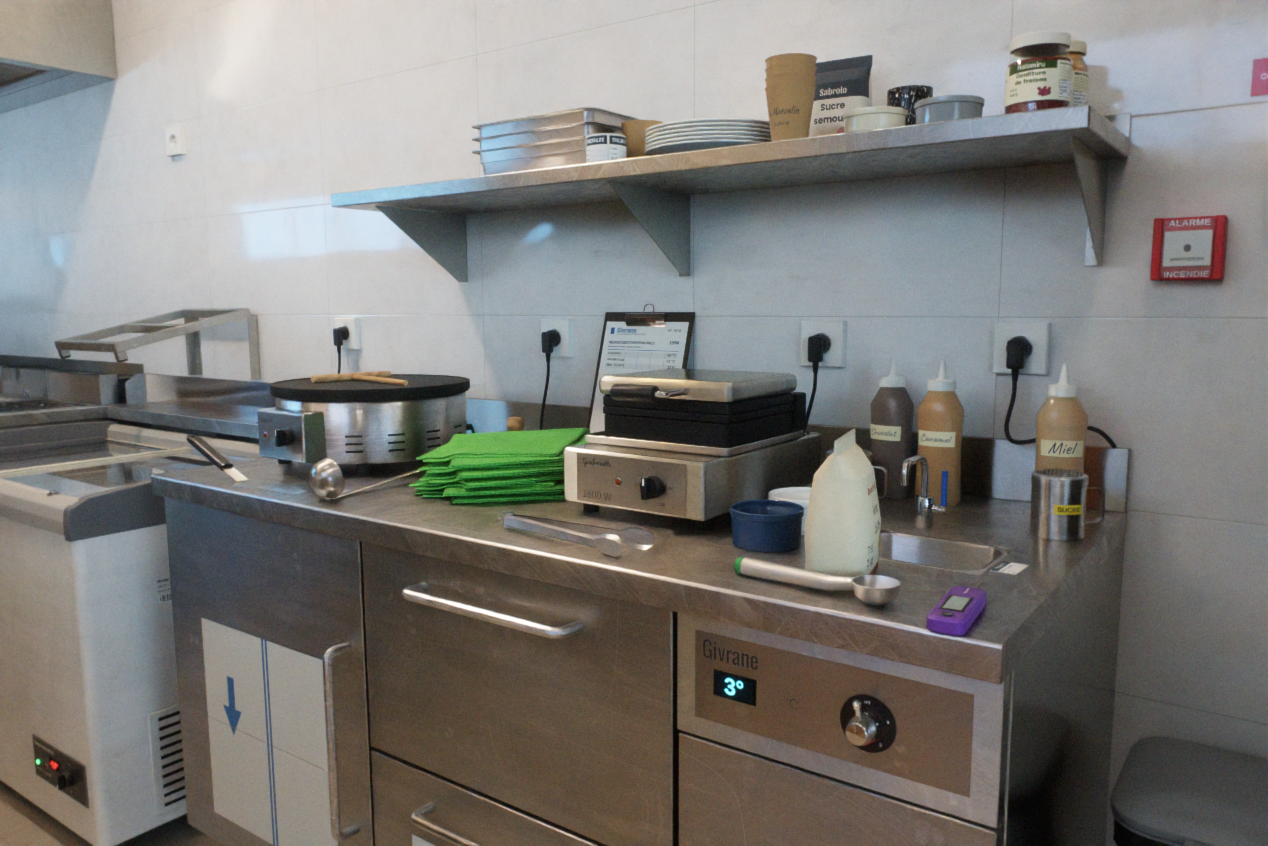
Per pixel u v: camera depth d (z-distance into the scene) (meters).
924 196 1.600
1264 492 1.359
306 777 1.648
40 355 3.702
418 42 2.276
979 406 1.584
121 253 3.237
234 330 2.880
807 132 1.477
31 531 2.038
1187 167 1.372
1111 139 1.296
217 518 1.730
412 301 2.390
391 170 2.383
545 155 1.806
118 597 1.996
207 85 2.822
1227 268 1.356
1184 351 1.399
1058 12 1.449
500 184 1.766
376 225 2.439
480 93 2.175
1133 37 1.394
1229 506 1.387
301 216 2.621
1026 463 1.523
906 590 1.060
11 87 3.237
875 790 1.010
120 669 2.011
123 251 3.228
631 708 1.193
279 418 1.783
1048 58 1.242
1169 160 1.384
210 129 2.838
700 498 1.307
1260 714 1.392
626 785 1.212
